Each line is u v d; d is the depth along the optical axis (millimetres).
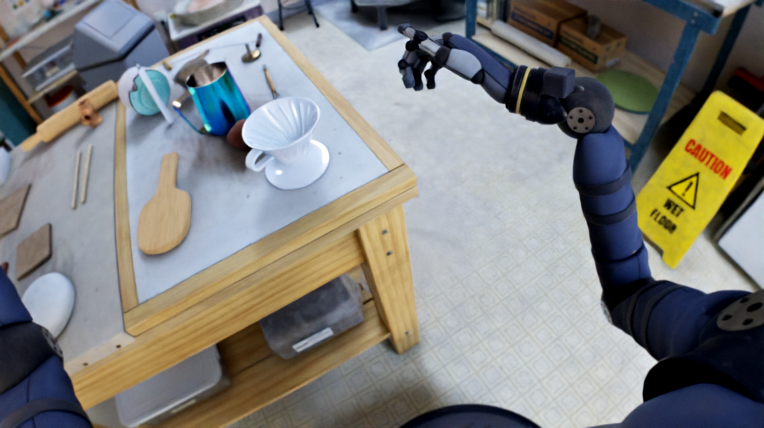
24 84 2015
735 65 1277
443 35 422
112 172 641
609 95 365
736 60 1261
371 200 526
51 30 1929
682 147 1062
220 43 917
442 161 1674
